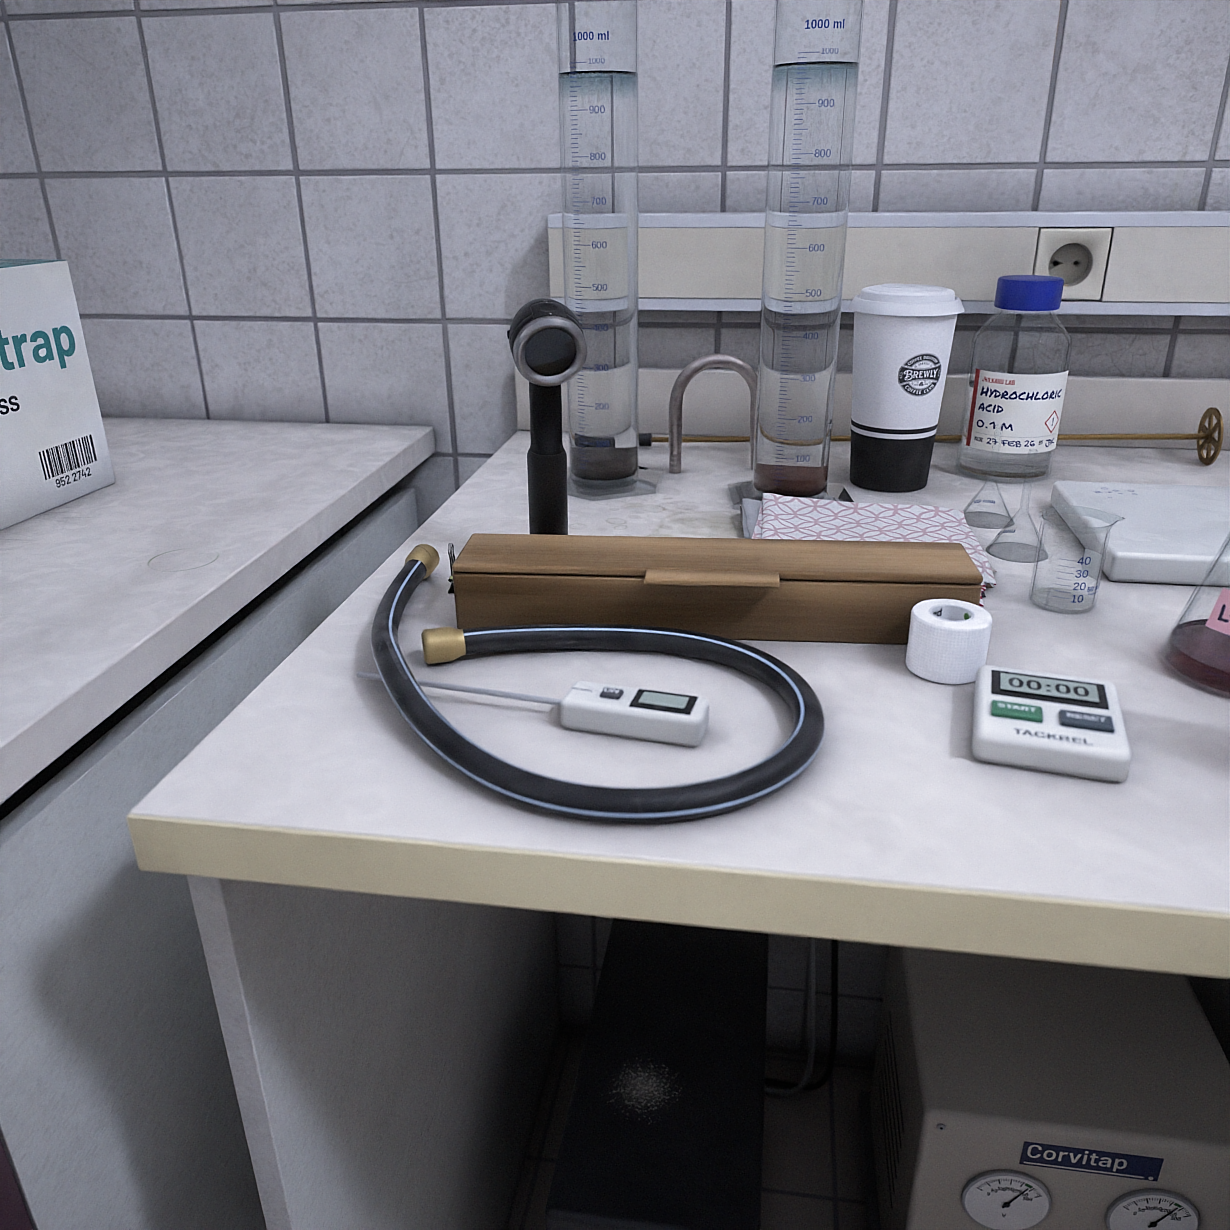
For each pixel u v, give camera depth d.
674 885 0.430
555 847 0.437
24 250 1.148
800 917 0.427
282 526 0.833
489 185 1.042
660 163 1.008
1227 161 0.934
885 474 0.894
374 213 1.071
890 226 0.958
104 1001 0.664
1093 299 0.956
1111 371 1.021
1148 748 0.506
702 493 0.905
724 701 0.555
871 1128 1.304
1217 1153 0.896
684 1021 1.083
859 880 0.417
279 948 0.584
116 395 1.203
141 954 0.701
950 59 0.934
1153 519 0.760
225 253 1.113
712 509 0.863
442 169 1.043
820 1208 1.236
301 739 0.522
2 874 0.567
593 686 0.534
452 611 0.671
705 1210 0.887
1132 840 0.438
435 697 0.562
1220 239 0.919
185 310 1.147
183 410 1.197
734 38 0.954
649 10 0.956
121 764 0.668
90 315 1.169
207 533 0.819
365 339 1.128
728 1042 1.056
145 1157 0.719
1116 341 1.009
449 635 0.591
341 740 0.521
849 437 1.017
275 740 0.521
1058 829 0.445
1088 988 1.067
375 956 0.736
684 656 0.606
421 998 0.846
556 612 0.628
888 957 1.225
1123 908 0.401
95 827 0.645
